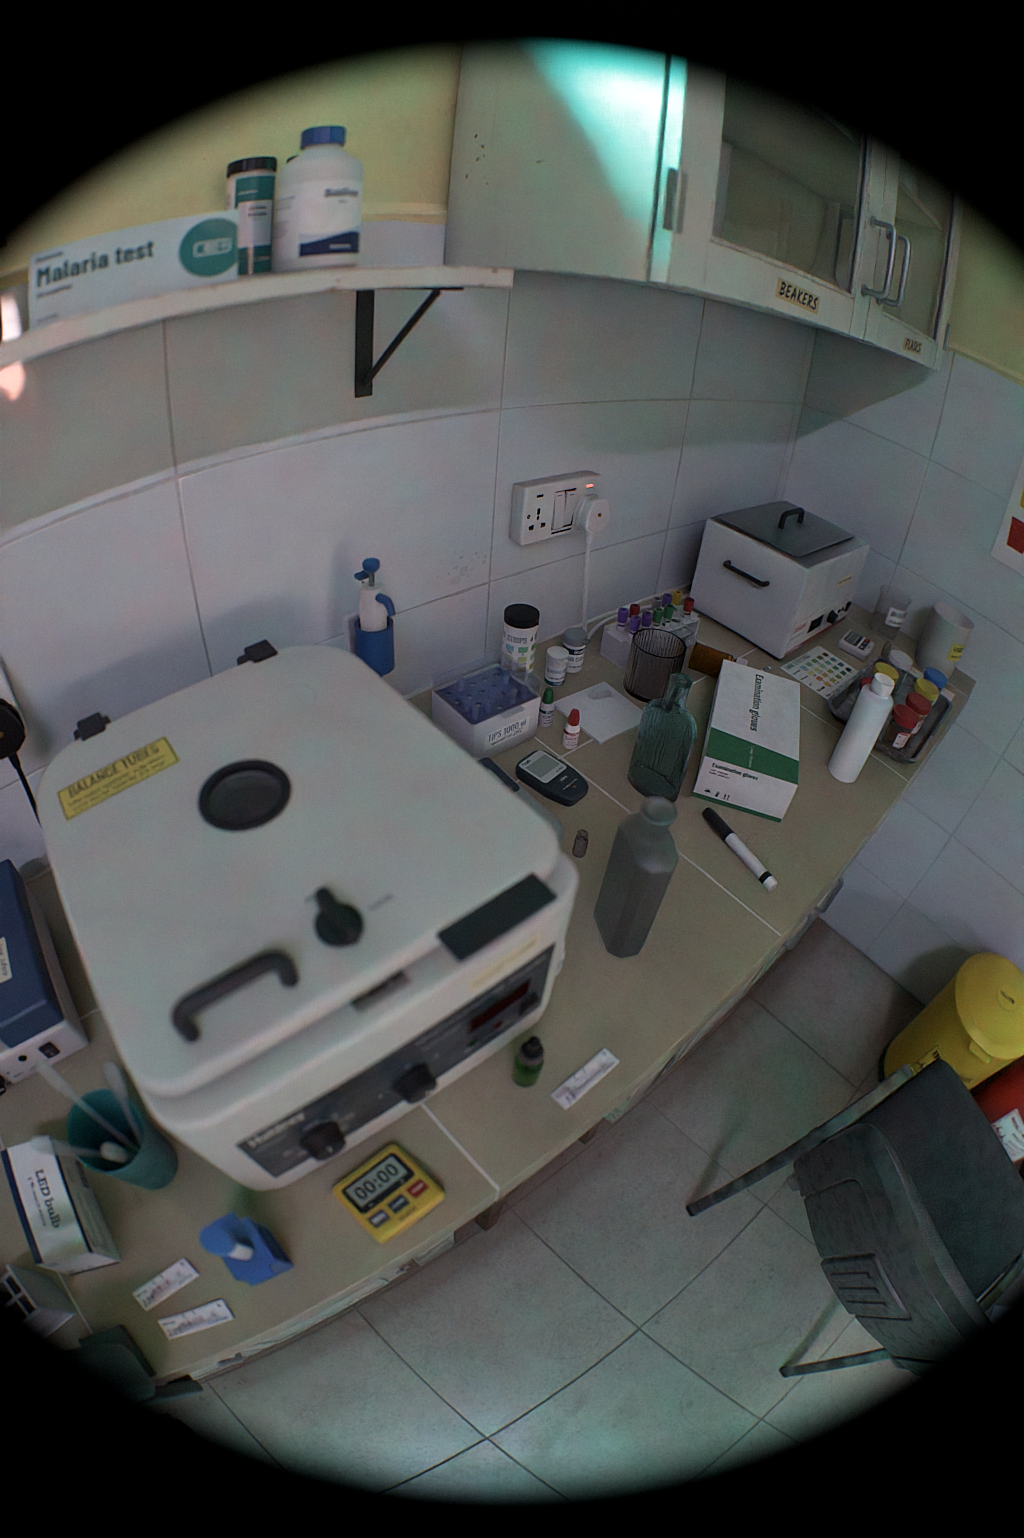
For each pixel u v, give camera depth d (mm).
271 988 357
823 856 763
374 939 390
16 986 442
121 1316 321
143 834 430
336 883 418
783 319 960
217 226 290
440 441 716
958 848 1312
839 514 1241
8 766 559
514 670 918
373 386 614
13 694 519
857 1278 559
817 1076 1397
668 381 890
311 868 424
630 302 743
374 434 654
